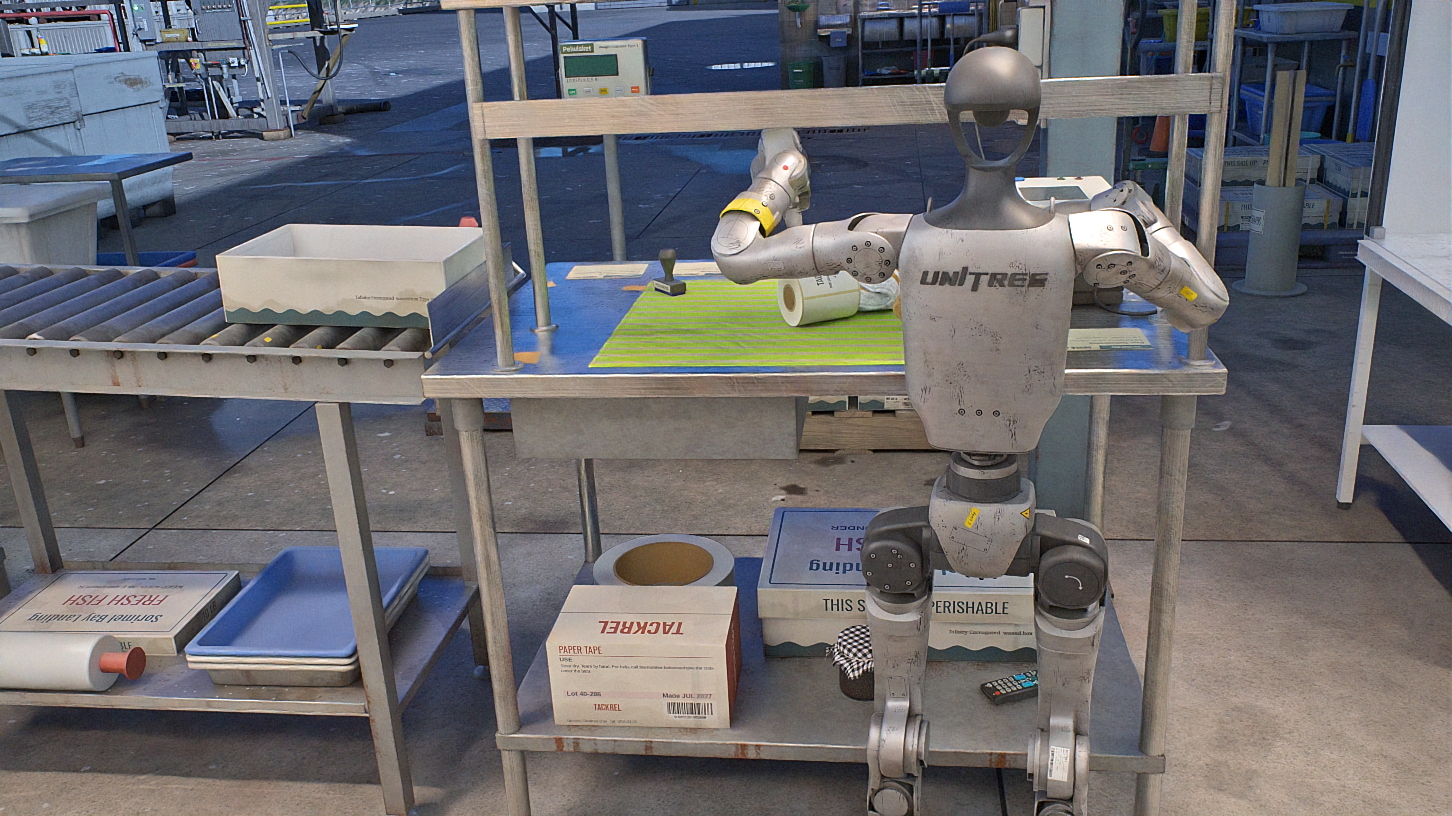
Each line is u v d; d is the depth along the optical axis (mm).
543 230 7350
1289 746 2291
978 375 1488
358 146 11722
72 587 2553
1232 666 2554
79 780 2383
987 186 1441
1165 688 1872
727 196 8127
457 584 2569
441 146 11399
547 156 10394
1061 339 1455
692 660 2002
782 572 2246
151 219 8423
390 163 10479
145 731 2531
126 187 8002
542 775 2323
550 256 6653
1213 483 3422
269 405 4492
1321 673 2513
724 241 1586
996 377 1483
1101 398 2373
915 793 1763
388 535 3375
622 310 2107
